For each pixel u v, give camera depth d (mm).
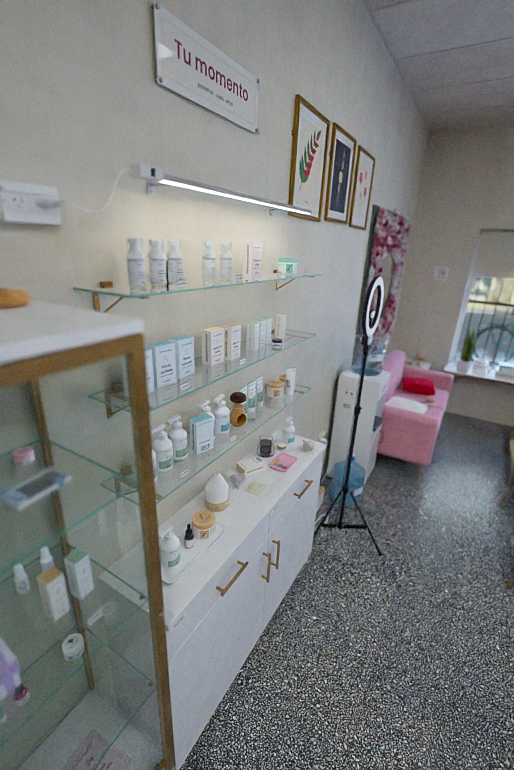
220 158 1221
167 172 1046
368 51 2069
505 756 1450
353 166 2205
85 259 891
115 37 837
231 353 1308
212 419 1246
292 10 1384
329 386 2802
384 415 3108
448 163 3854
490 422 4330
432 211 4049
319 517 2685
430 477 3222
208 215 1231
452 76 2633
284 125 1505
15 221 719
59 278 847
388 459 3469
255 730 1493
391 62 2428
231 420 1421
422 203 4075
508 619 1996
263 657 1759
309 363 2334
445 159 3857
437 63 2462
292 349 2060
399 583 2182
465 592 2144
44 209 759
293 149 1591
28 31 694
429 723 1541
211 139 1167
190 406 1373
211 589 1216
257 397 1618
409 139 3247
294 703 1587
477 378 4082
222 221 1300
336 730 1505
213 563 1218
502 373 3982
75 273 877
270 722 1521
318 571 2238
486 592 2150
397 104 2734
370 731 1507
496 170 3674
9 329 505
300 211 1490
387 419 3105
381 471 3276
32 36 701
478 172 3750
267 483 1639
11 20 669
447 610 2031
